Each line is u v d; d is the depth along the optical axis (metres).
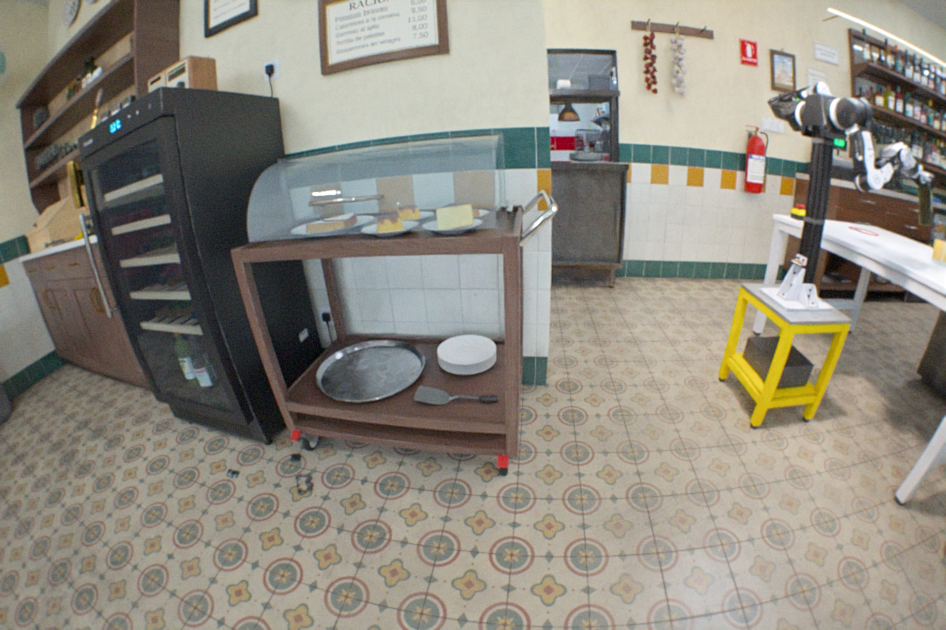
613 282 2.531
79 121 1.327
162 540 0.745
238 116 0.974
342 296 1.512
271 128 1.152
